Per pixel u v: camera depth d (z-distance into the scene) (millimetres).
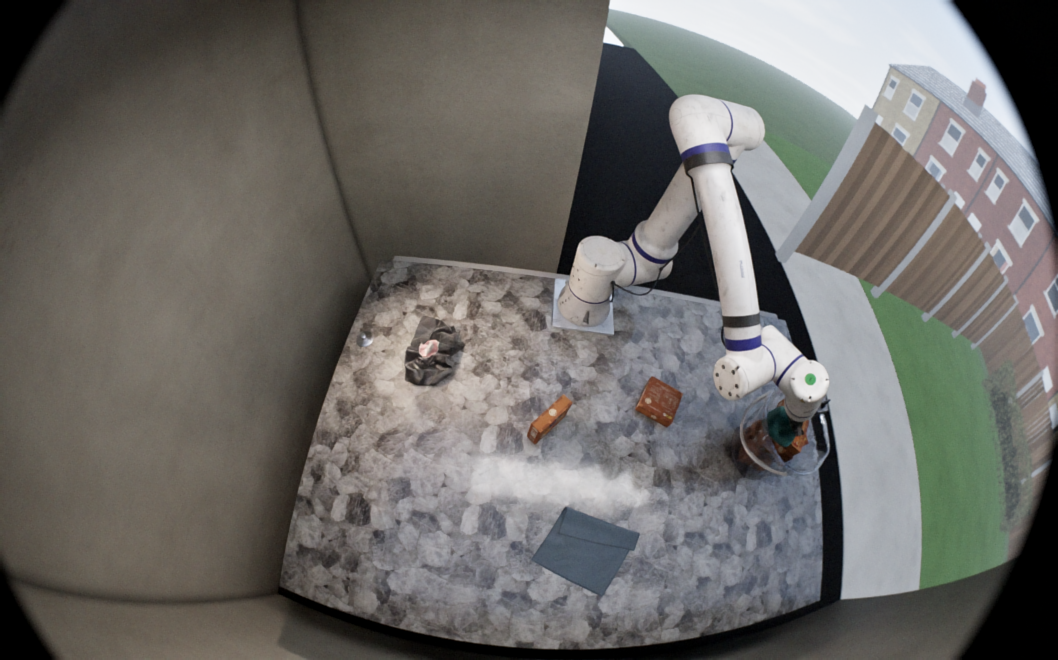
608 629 735
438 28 915
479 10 850
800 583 734
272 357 1295
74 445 337
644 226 1046
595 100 4429
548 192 1524
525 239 1792
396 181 1554
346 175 1532
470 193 1583
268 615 891
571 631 736
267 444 1274
